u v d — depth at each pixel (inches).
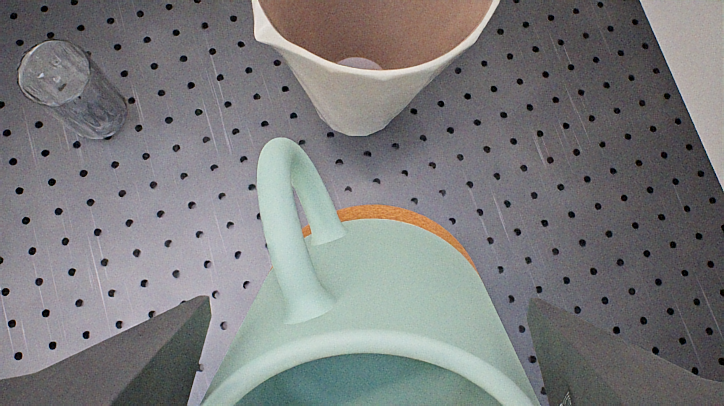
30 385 3.52
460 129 19.40
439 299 5.25
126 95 18.77
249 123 18.89
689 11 18.78
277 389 7.81
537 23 20.43
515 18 20.40
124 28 19.23
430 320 4.72
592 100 19.98
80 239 17.74
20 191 18.17
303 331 4.54
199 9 19.57
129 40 19.16
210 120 18.81
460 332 4.73
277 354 4.40
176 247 17.91
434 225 8.03
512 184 19.15
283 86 19.24
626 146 19.73
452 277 6.10
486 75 19.88
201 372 17.22
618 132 19.81
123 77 18.89
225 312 17.62
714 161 19.63
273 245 4.78
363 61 19.17
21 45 19.18
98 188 18.10
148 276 17.67
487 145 19.36
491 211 18.90
